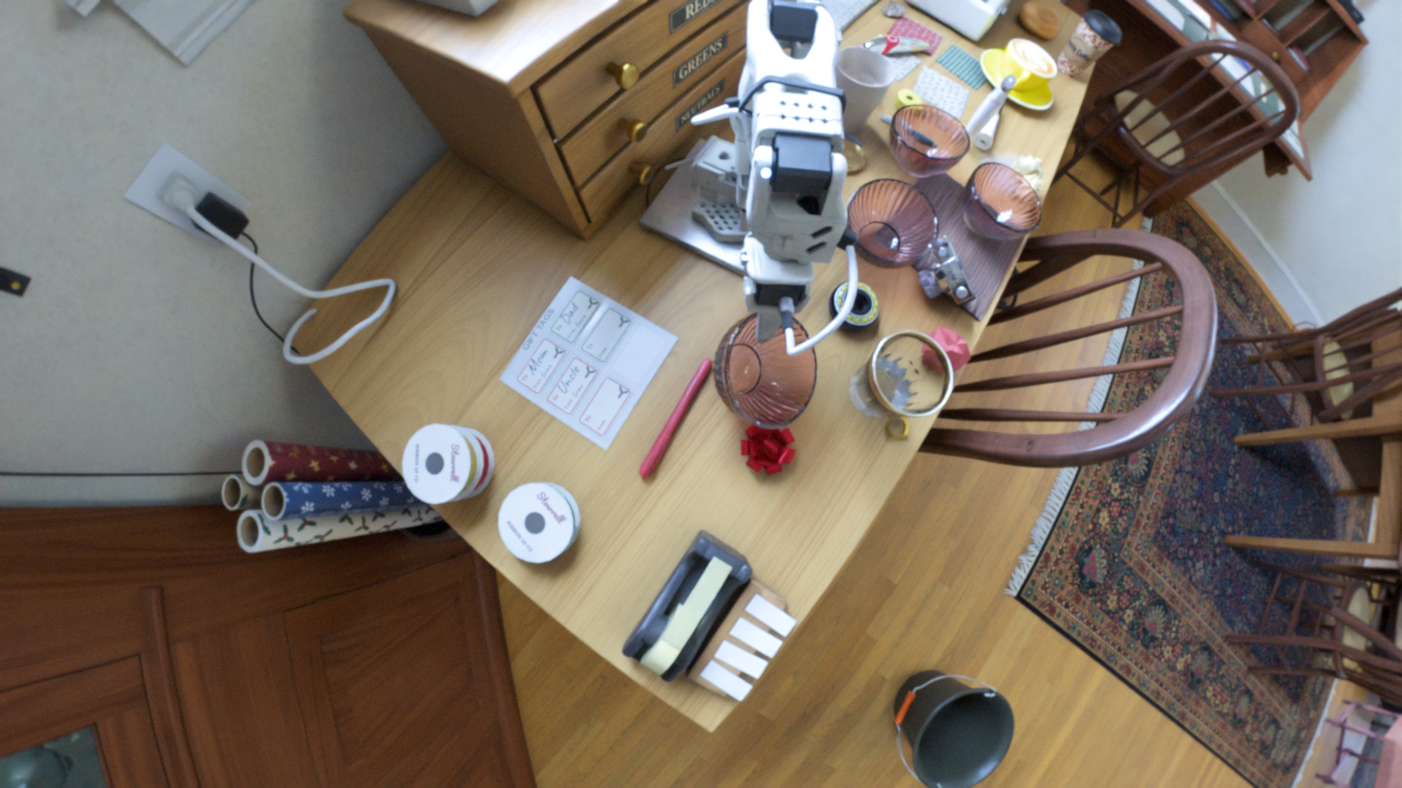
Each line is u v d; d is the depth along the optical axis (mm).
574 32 236
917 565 1117
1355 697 918
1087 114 1157
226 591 355
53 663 139
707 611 355
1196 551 1117
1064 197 1388
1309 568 1090
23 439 173
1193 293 317
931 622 1085
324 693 459
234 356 391
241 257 341
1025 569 1111
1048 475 1172
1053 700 1029
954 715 999
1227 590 1084
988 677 1050
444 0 233
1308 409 1253
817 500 407
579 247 453
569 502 400
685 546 397
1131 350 1263
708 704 367
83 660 168
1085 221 1370
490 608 1013
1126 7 854
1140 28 873
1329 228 938
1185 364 300
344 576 571
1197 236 1400
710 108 461
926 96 515
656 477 409
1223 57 542
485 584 1019
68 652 156
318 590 509
